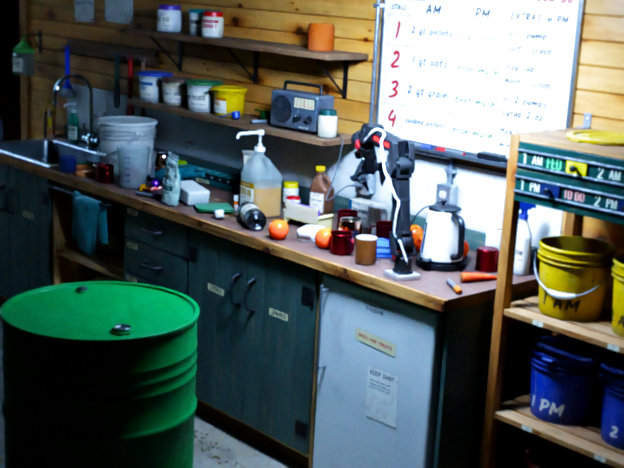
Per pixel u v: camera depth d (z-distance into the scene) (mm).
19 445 3217
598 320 3592
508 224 3600
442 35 4215
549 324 3529
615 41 3677
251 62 5111
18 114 7907
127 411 3136
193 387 3365
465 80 4158
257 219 4408
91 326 3192
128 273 5015
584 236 3861
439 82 4255
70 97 6261
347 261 3976
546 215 3967
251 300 4355
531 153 3497
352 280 3869
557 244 3727
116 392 3109
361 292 3878
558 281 3554
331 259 3993
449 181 4261
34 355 3106
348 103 4664
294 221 4556
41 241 5599
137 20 5768
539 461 3892
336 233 4106
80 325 3196
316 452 4171
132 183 5190
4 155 5753
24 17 6630
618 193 3278
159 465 3243
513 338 3873
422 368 3701
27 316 3253
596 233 3822
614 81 3697
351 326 3939
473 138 4163
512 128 4021
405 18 4346
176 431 3277
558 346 3728
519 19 3939
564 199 3425
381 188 4574
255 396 4413
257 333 4353
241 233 4317
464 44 4140
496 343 3700
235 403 4520
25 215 5694
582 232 3865
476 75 4116
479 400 3815
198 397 4717
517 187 3555
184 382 3272
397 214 3764
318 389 4118
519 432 4024
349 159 4696
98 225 5086
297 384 4205
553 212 3943
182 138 5589
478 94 4120
